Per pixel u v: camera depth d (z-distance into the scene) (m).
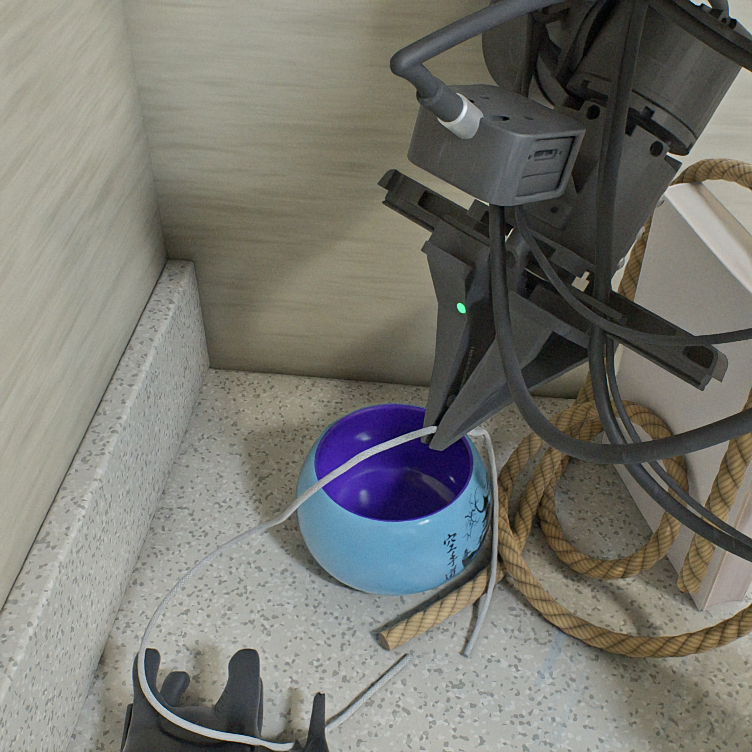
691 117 0.382
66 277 0.473
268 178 0.575
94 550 0.490
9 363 0.422
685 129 0.383
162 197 0.594
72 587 0.466
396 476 0.596
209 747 0.439
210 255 0.620
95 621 0.500
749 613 0.476
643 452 0.300
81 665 0.486
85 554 0.479
